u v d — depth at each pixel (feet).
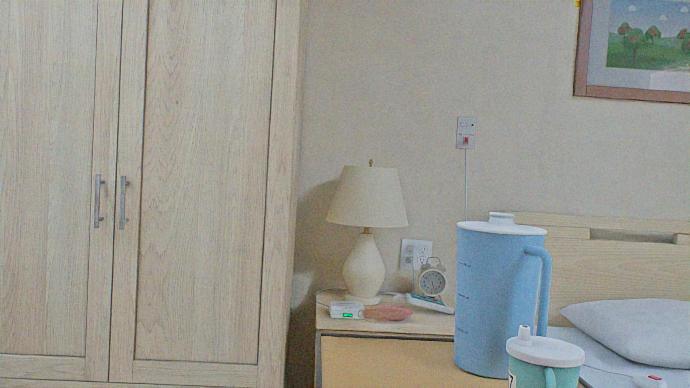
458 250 2.798
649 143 7.145
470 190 7.075
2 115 4.879
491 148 7.056
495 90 7.016
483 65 6.991
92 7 4.861
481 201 7.089
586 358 5.456
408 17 6.915
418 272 7.105
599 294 6.788
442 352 3.015
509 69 7.009
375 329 5.601
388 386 2.508
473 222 2.888
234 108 4.966
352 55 6.910
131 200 4.949
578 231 6.731
